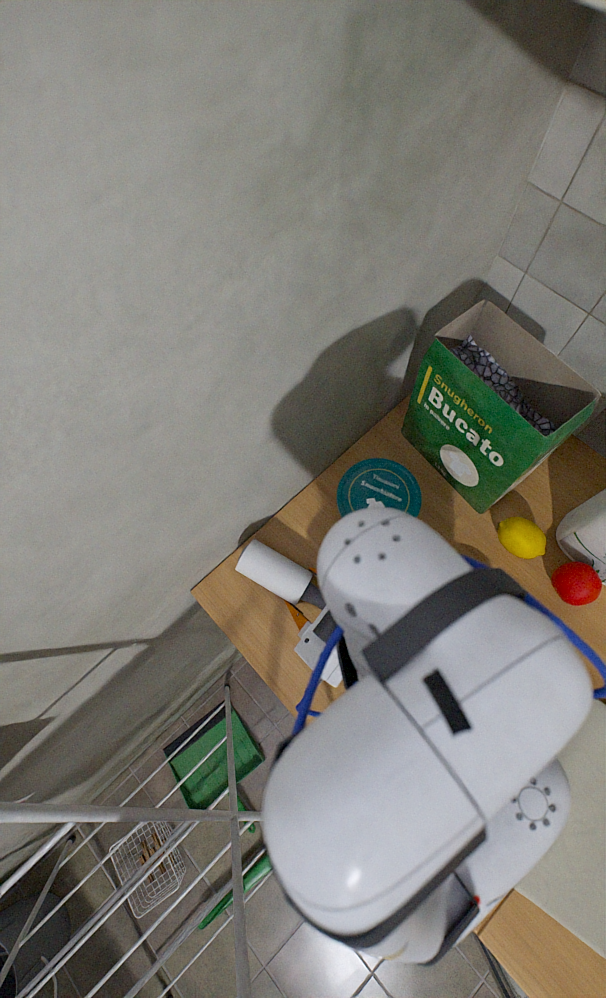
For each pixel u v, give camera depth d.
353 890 0.176
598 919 0.523
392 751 0.189
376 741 0.193
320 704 0.619
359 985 1.196
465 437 0.603
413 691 0.202
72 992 1.215
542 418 0.598
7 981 1.210
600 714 0.590
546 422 0.593
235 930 0.531
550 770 0.334
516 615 0.212
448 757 0.185
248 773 1.338
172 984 1.117
